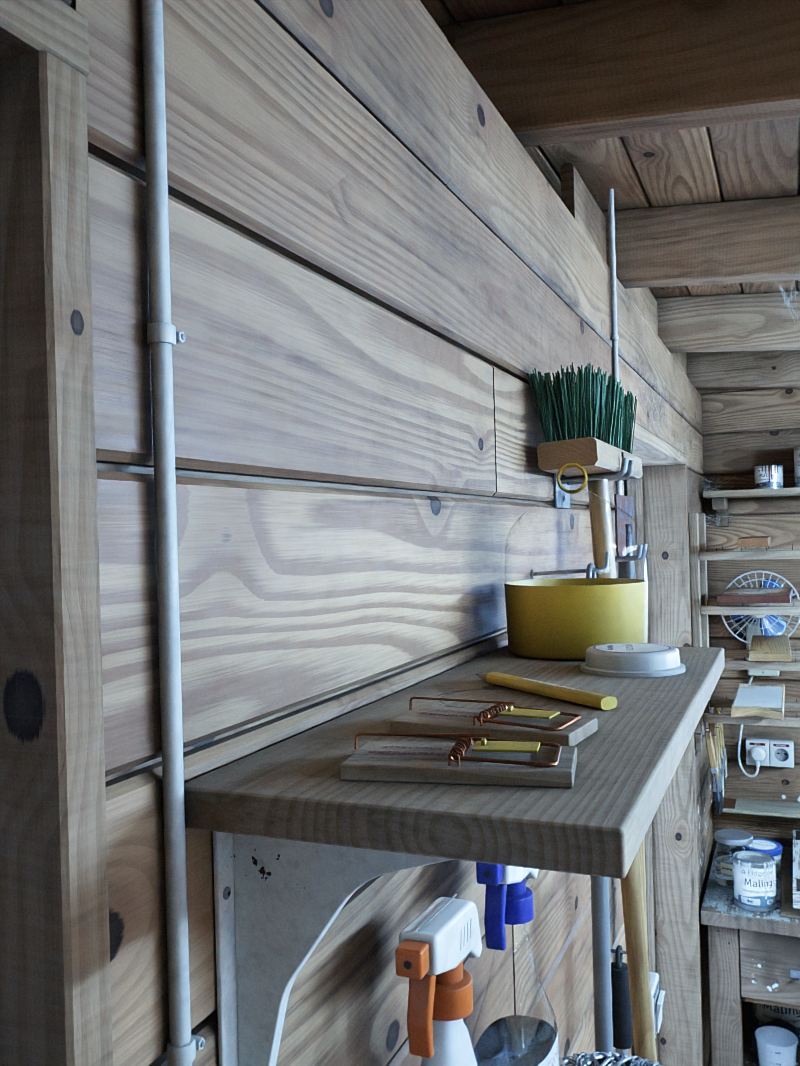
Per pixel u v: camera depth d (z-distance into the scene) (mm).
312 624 522
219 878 425
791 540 2797
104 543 366
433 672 693
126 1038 370
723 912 2335
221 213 453
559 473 800
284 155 504
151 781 389
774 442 2812
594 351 1300
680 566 2345
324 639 534
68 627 337
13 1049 343
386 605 617
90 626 347
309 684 517
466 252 788
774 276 1494
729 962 2352
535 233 1013
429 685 644
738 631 2768
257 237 491
